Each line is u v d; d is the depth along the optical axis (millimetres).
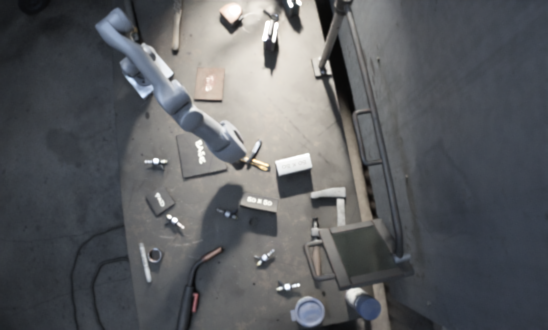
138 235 1180
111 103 2152
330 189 1193
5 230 2008
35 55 2209
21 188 2055
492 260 612
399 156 1012
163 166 1221
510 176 537
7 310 1923
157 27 1310
